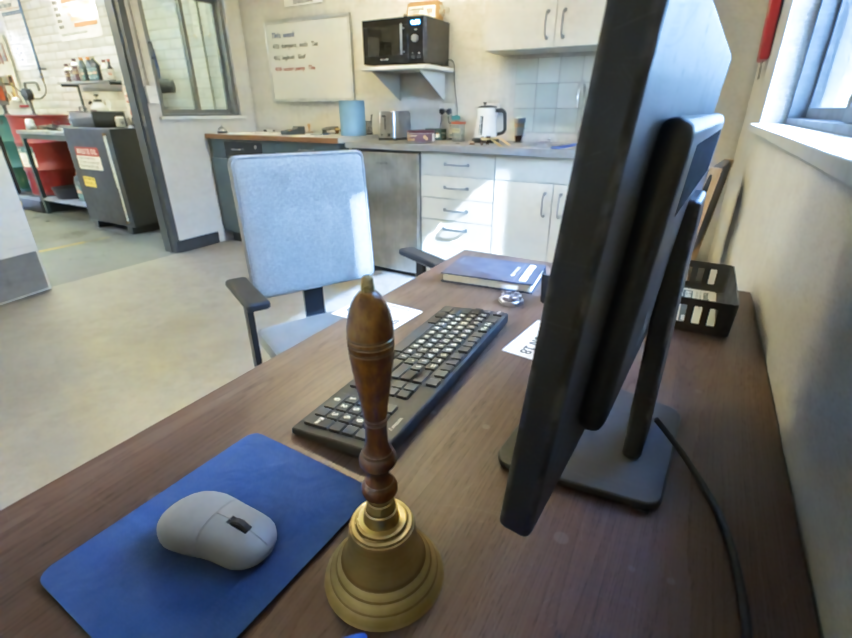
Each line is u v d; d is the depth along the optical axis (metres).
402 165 3.007
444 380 0.646
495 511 0.461
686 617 0.365
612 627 0.358
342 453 0.539
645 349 0.464
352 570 0.367
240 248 4.010
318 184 1.462
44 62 5.568
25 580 0.393
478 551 0.419
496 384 0.674
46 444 1.659
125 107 5.132
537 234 2.775
